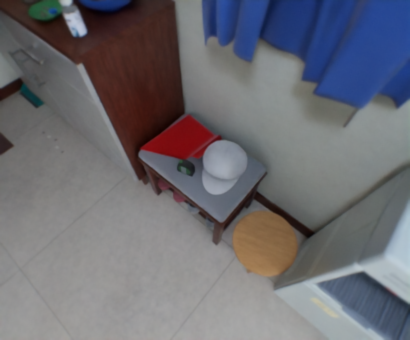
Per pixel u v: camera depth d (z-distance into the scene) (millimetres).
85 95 858
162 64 973
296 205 1234
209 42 887
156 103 1086
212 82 1027
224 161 968
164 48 931
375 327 706
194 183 1043
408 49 443
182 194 1068
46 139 1691
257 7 552
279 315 1176
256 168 1078
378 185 815
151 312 1184
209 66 973
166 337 1134
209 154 1006
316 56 577
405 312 724
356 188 890
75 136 1703
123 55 808
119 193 1491
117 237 1361
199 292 1226
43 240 1353
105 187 1511
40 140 1687
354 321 754
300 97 788
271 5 628
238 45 651
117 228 1386
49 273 1269
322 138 841
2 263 1294
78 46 713
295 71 737
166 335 1138
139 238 1359
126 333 1142
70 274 1267
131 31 774
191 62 1029
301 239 1354
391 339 692
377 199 693
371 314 724
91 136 1314
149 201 1466
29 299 1211
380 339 716
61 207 1447
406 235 462
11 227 1389
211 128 1279
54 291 1228
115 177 1545
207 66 981
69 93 995
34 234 1369
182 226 1392
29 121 1771
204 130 1175
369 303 756
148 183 1524
